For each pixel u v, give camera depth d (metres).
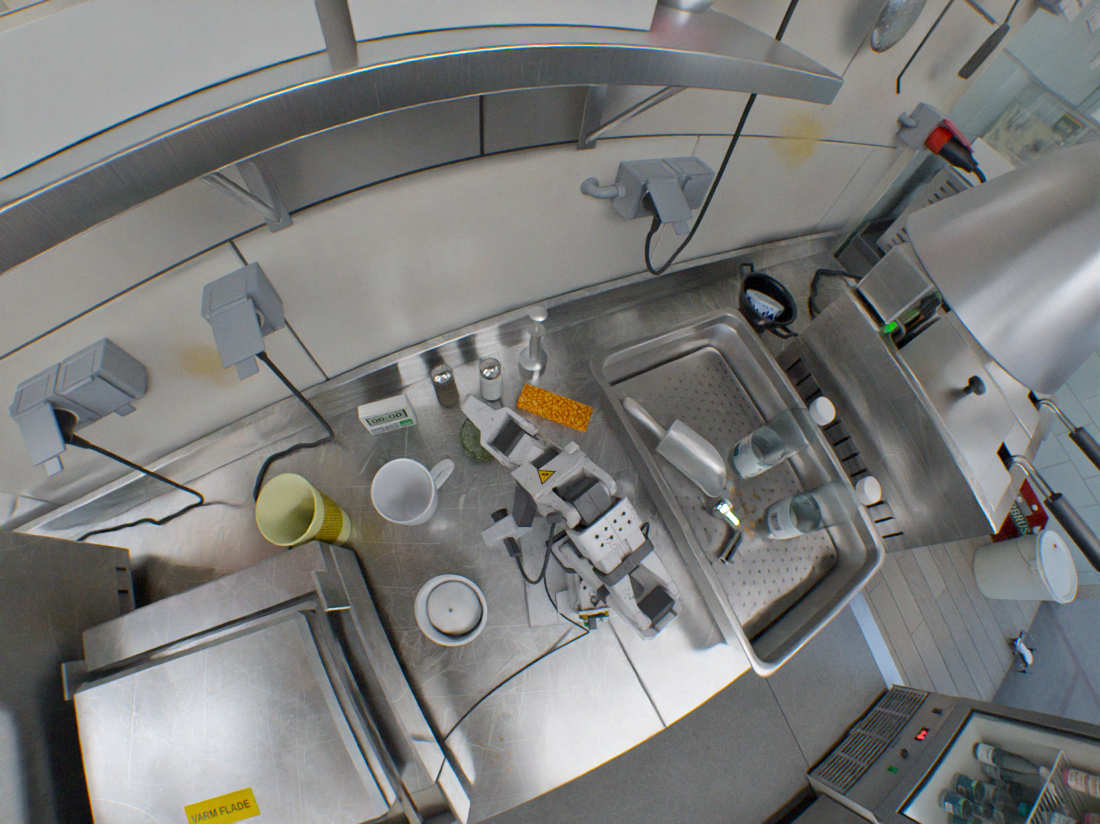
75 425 0.282
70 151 0.080
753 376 0.661
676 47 0.139
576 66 0.134
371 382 0.583
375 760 0.294
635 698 0.473
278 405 0.523
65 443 0.270
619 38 0.134
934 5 0.309
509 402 0.648
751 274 0.730
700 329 0.655
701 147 0.467
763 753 1.074
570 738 0.443
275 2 0.087
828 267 0.913
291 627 0.317
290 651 0.307
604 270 0.656
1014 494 0.374
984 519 0.362
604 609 0.441
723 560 0.550
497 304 0.612
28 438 0.237
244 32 0.090
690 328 0.629
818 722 1.122
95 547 0.382
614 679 0.484
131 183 0.088
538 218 0.485
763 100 0.412
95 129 0.083
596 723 0.455
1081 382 1.107
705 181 0.465
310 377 0.537
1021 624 1.295
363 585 0.477
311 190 0.304
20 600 0.251
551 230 0.516
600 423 0.647
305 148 0.265
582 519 0.313
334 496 0.556
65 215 0.081
